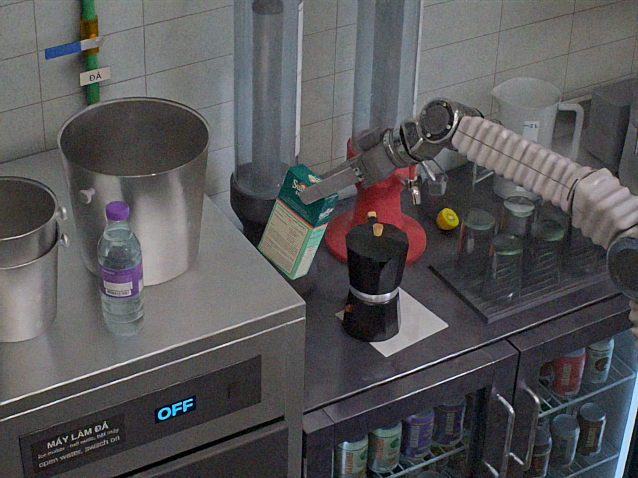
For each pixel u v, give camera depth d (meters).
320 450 2.479
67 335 2.152
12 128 2.512
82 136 2.277
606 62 3.221
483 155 2.164
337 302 2.724
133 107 2.304
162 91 2.638
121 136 2.324
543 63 3.117
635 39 3.232
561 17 3.073
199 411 2.233
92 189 2.141
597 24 3.142
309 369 2.565
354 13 2.775
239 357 2.222
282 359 2.274
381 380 2.545
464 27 2.942
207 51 2.644
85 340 2.143
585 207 2.042
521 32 3.034
